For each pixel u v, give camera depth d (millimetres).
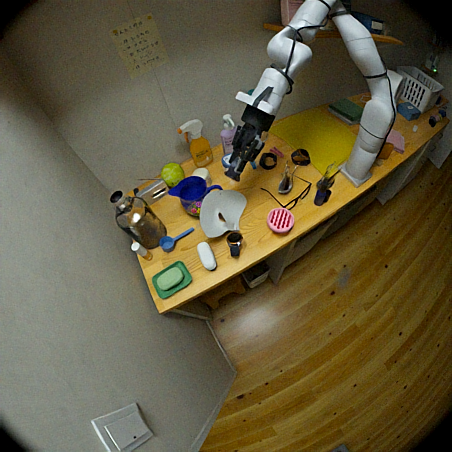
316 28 306
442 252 1176
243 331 1288
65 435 105
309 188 683
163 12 359
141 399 287
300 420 921
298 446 812
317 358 1113
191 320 982
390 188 1335
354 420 814
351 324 1164
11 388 89
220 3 386
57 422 111
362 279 1284
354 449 670
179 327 757
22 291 188
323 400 959
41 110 396
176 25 411
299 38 347
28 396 103
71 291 301
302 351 1157
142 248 622
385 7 412
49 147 408
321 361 1097
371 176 681
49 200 347
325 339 1160
